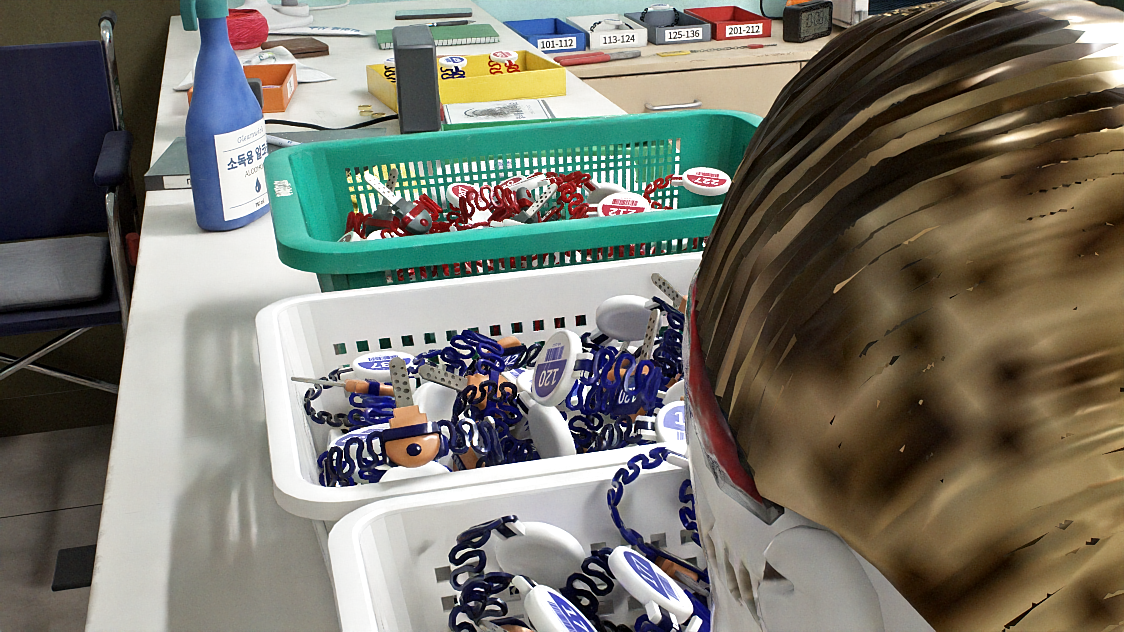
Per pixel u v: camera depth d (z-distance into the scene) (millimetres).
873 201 134
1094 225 120
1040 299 120
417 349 898
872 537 136
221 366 1067
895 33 145
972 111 130
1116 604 122
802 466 143
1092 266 119
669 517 646
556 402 692
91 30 2841
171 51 2449
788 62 2771
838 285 136
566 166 1211
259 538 815
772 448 147
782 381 143
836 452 137
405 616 622
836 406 136
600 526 639
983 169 126
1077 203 121
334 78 2154
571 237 919
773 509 152
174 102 2026
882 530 135
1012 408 122
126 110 2910
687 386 166
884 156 135
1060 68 128
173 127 1868
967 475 126
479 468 647
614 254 956
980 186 126
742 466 156
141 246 1366
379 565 610
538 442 731
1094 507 120
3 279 2352
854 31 154
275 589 761
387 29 2533
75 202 2608
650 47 2860
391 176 1111
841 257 136
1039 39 132
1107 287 118
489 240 907
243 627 727
